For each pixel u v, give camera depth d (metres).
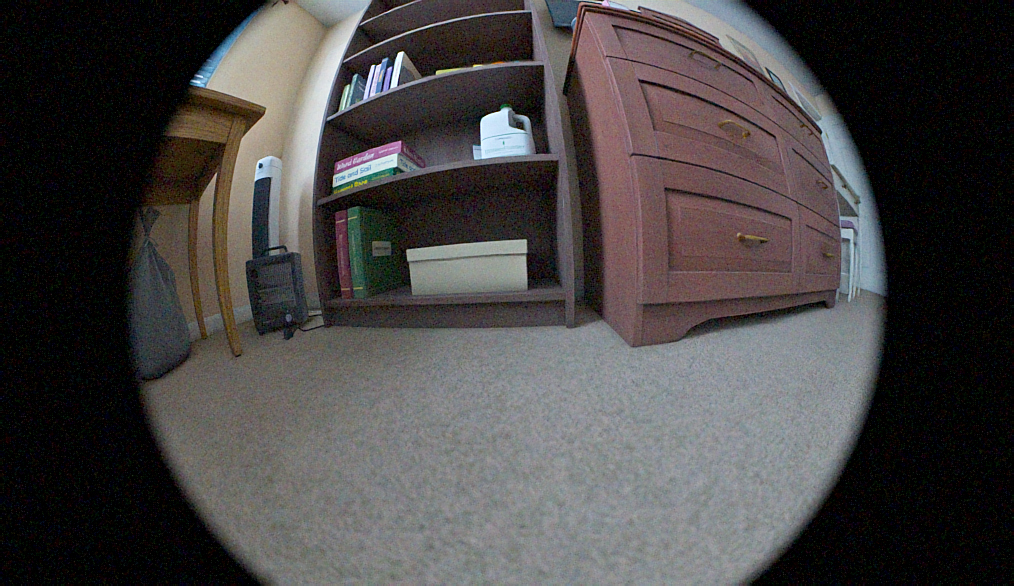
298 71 0.633
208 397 0.156
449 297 0.582
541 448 0.204
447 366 0.401
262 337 0.517
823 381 0.103
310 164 0.848
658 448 0.170
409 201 0.786
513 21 0.422
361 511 0.113
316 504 0.101
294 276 0.621
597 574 0.064
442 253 0.603
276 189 0.671
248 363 0.328
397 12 0.392
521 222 0.805
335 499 0.115
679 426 0.190
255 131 0.564
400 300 0.597
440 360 0.425
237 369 0.287
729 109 0.256
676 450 0.159
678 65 0.252
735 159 0.289
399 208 0.833
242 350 0.392
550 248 0.814
